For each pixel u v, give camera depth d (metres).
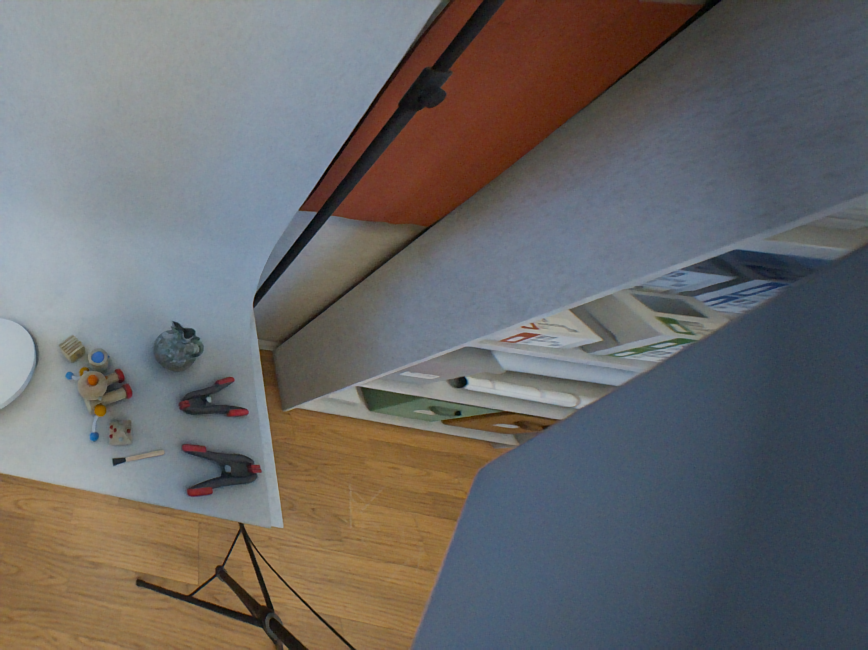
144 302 0.715
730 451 0.117
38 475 0.490
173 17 0.345
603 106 0.464
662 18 0.384
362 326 0.896
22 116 0.478
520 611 0.156
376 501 1.078
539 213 0.521
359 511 1.057
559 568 0.151
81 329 0.680
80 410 0.561
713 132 0.366
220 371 0.625
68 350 0.589
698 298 0.609
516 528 0.196
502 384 0.857
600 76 0.437
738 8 0.363
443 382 0.908
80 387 0.477
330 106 0.397
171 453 0.519
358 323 0.915
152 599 0.893
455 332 0.628
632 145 0.428
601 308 0.589
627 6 0.380
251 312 0.734
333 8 0.320
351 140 0.567
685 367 0.158
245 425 0.555
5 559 0.937
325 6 0.319
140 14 0.348
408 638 0.862
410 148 0.560
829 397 0.101
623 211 0.427
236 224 0.593
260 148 0.458
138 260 0.700
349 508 1.061
